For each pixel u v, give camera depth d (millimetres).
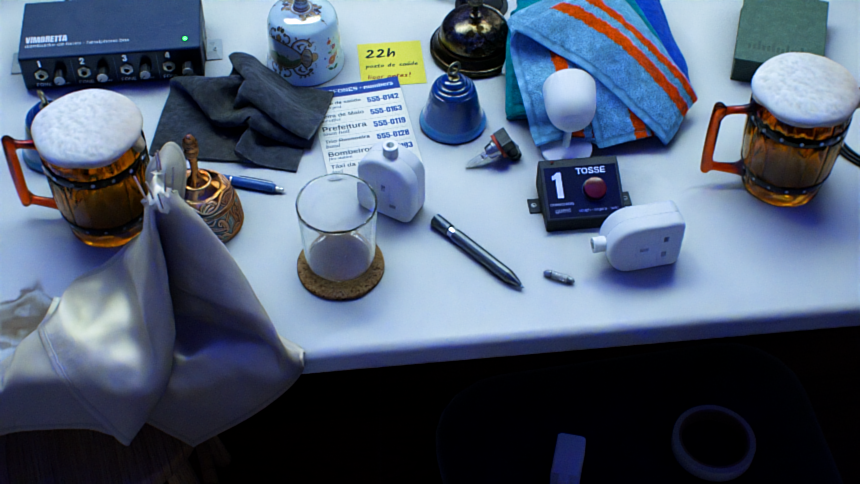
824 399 2198
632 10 1507
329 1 1664
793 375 1667
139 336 1311
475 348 1332
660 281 1376
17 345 1317
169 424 1368
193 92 1511
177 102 1538
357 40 1617
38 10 1571
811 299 1363
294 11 1525
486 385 1647
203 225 1252
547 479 1548
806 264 1393
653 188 1461
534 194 1454
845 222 1431
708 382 1641
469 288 1368
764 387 1640
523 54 1508
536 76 1491
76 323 1316
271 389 1332
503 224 1426
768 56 1553
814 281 1378
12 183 1459
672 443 1566
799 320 1358
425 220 1428
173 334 1280
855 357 2254
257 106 1479
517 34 1501
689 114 1537
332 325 1336
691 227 1425
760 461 1566
